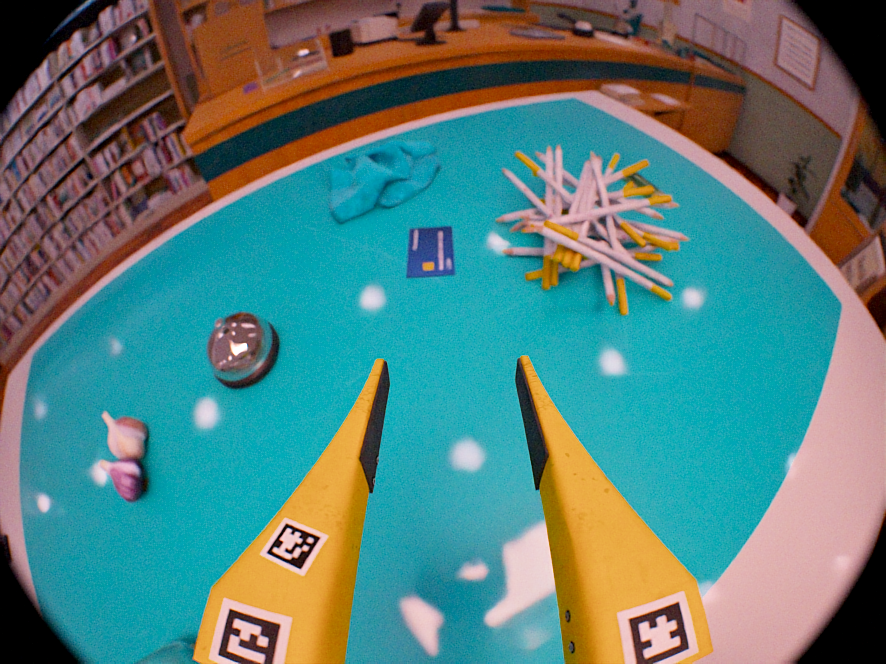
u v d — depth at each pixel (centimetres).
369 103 91.5
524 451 27.8
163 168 198.4
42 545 17.6
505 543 23.6
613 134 61.0
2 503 18.1
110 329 40.0
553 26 133.2
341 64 83.2
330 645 5.4
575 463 9.1
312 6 179.7
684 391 29.1
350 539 8.2
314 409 31.2
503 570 22.4
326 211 48.7
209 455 28.7
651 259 37.1
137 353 36.6
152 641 15.6
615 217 36.2
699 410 27.7
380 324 36.2
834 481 18.4
